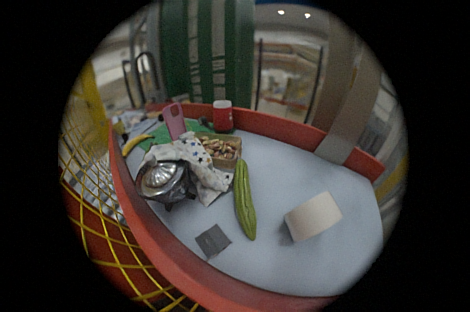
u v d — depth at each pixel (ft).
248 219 0.497
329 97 1.100
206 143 1.046
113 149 0.671
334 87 0.950
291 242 0.442
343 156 0.817
